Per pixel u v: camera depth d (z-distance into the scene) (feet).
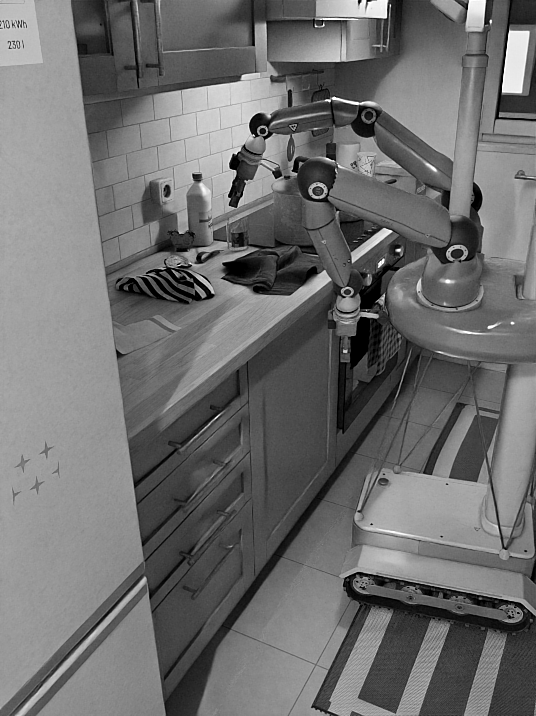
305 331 6.295
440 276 4.911
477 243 4.751
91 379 3.203
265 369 5.672
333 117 5.870
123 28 4.467
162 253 6.985
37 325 2.821
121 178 6.333
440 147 9.907
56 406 3.022
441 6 4.708
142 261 6.757
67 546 3.284
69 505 3.238
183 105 6.963
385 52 8.958
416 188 8.487
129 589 3.923
